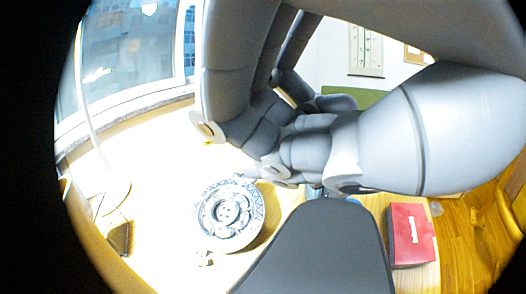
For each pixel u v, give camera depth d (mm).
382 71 1335
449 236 421
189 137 426
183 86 455
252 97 54
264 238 137
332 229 68
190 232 121
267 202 195
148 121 265
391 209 145
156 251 68
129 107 230
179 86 436
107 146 122
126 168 186
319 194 168
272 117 58
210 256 99
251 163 70
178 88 421
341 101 63
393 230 116
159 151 310
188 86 465
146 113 254
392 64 1255
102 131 98
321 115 58
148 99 303
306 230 67
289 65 62
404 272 70
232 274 85
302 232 65
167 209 143
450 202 689
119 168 160
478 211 389
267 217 169
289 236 61
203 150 346
